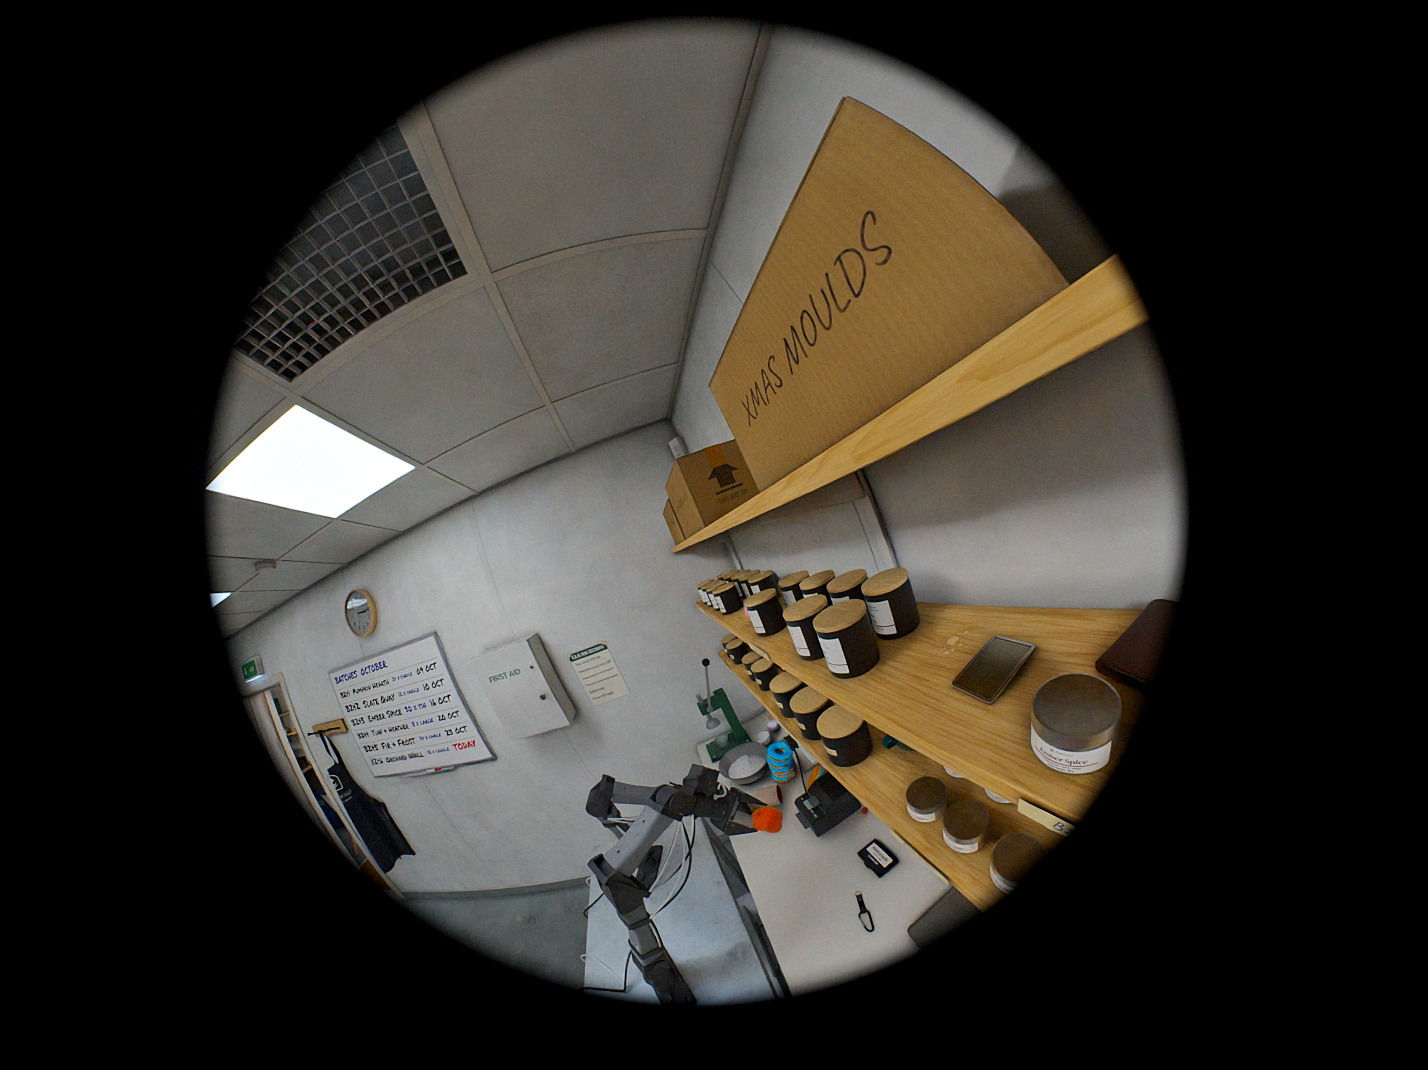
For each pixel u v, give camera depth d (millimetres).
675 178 377
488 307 495
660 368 1105
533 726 1063
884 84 100
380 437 606
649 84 181
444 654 1154
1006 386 76
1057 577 194
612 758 1224
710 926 326
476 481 1226
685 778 534
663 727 1310
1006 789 89
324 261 217
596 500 1470
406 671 1061
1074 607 172
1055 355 52
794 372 236
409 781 892
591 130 233
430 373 555
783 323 219
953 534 348
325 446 462
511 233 360
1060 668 130
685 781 539
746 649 1202
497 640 1244
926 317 111
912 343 127
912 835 212
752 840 608
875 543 531
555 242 430
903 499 430
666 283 686
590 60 125
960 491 318
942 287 94
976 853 134
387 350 408
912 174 68
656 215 458
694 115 249
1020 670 166
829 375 201
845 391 194
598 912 391
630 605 1407
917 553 430
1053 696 98
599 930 329
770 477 346
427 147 140
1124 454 104
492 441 1017
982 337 88
